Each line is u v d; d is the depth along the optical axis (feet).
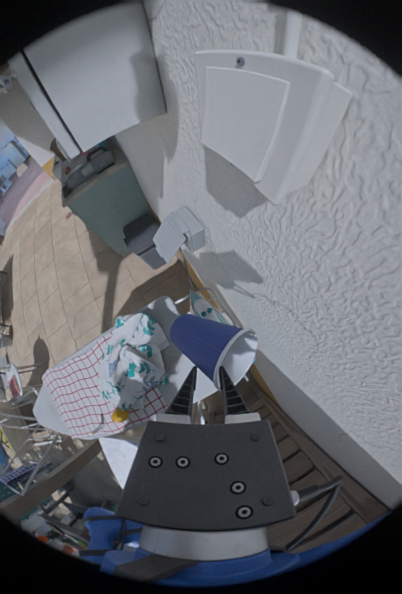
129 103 0.367
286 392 1.459
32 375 4.273
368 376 0.303
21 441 1.927
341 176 0.186
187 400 0.418
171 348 1.553
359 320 0.308
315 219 0.317
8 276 5.651
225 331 0.562
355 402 0.385
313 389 0.772
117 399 1.435
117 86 0.266
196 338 0.599
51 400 1.451
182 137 0.574
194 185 0.838
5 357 4.339
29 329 4.756
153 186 1.881
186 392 0.451
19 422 2.674
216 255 1.277
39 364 4.200
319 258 0.374
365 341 0.300
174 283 4.703
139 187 3.155
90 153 1.947
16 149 8.448
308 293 0.497
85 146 0.445
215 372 0.479
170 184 1.213
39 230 6.019
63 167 2.767
